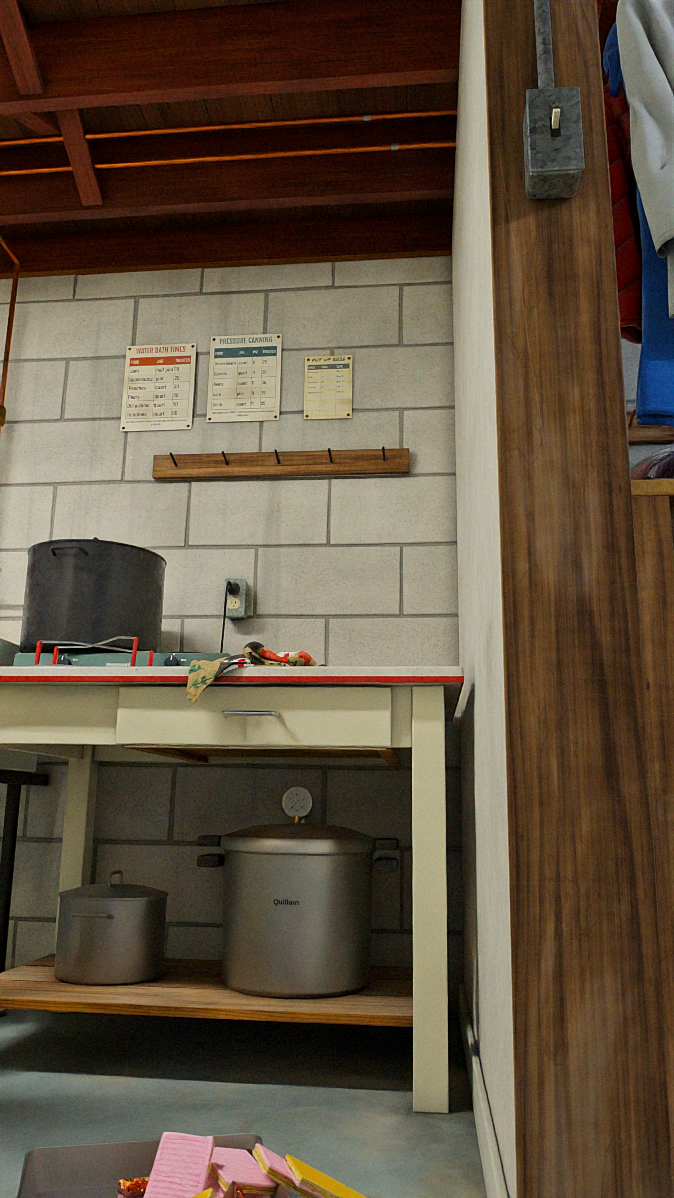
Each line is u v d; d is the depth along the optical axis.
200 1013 1.605
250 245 2.879
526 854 0.823
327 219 2.872
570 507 0.895
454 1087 1.612
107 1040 1.895
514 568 0.887
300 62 2.046
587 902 0.808
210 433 2.565
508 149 0.998
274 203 2.460
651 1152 0.756
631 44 1.199
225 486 2.522
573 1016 0.787
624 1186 0.752
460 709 2.270
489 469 1.201
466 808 1.967
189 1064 1.730
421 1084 1.481
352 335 2.590
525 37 1.031
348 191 2.423
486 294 1.224
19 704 1.718
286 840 1.741
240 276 2.675
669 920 0.859
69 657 1.973
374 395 2.537
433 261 2.617
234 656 1.758
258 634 2.411
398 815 2.264
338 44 2.047
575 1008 0.789
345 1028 2.040
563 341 0.937
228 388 2.586
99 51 2.116
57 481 2.582
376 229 2.844
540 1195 0.757
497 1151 1.087
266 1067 1.720
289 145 2.478
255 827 1.849
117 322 2.683
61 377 2.660
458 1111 1.482
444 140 2.428
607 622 0.865
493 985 1.190
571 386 0.925
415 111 2.264
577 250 0.960
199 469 2.517
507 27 1.037
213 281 2.680
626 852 0.814
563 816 0.828
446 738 2.295
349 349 2.579
